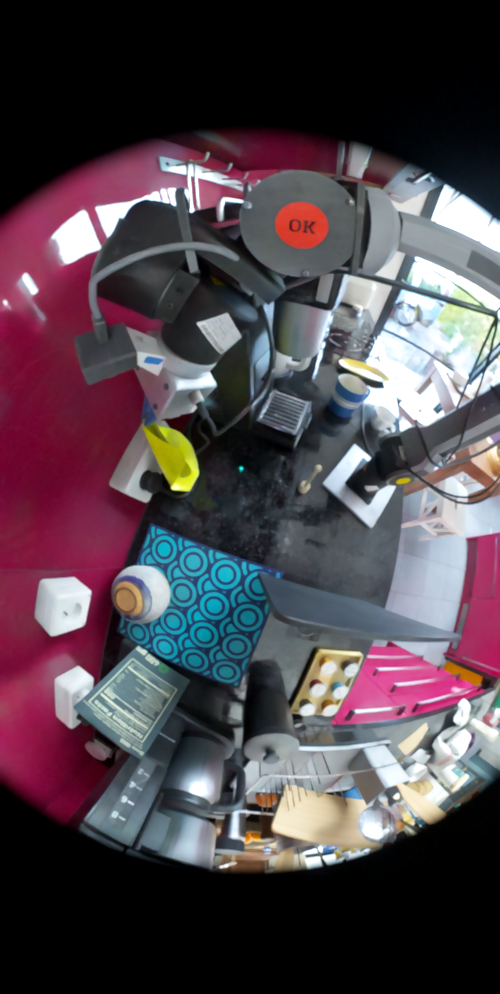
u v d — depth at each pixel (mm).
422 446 199
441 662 815
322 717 237
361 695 376
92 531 247
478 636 594
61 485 174
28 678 91
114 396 211
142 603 257
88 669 234
